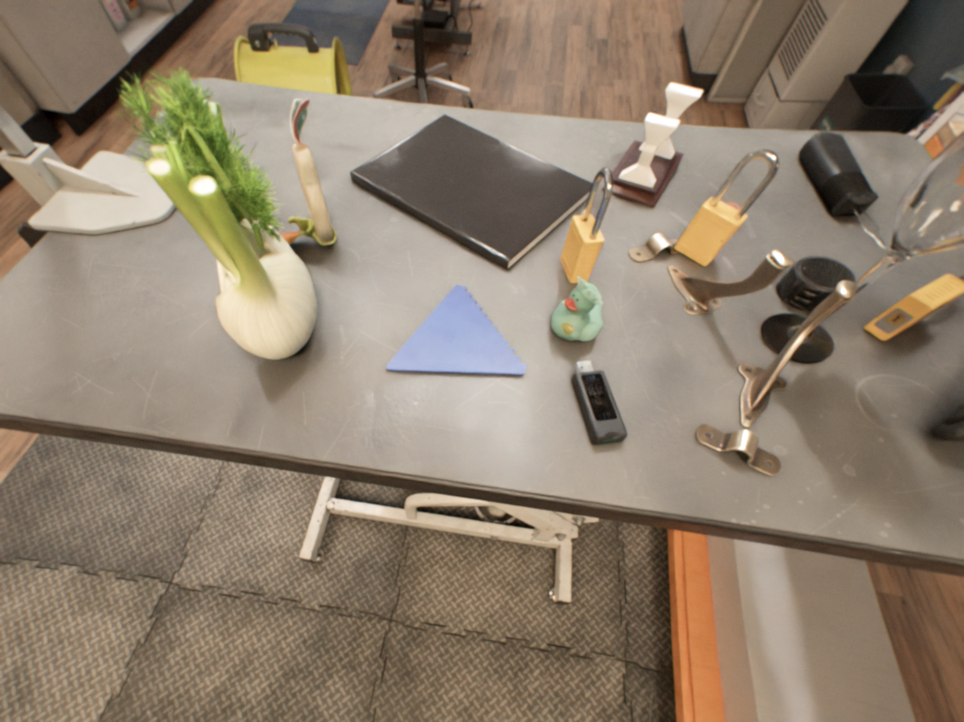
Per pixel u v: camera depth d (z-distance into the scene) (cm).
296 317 30.2
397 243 42.2
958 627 107.2
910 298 33.8
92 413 32.3
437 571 110.7
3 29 173.0
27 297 37.9
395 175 46.0
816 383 34.4
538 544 109.3
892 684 78.5
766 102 204.7
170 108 20.8
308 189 36.0
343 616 105.2
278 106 54.4
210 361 34.9
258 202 27.4
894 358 35.6
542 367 34.9
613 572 110.9
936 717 98.4
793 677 78.5
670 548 102.5
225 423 32.0
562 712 96.0
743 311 38.2
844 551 29.0
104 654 101.2
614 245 42.4
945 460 31.1
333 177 47.4
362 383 33.9
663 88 237.6
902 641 105.4
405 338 36.3
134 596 107.2
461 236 41.4
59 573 109.9
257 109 53.9
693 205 45.6
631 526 116.9
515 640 102.9
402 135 51.7
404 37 252.8
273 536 114.7
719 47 216.7
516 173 46.4
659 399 33.5
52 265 39.9
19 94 188.9
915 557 28.1
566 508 30.3
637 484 30.0
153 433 31.6
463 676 99.2
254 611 105.6
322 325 36.9
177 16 253.8
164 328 36.5
